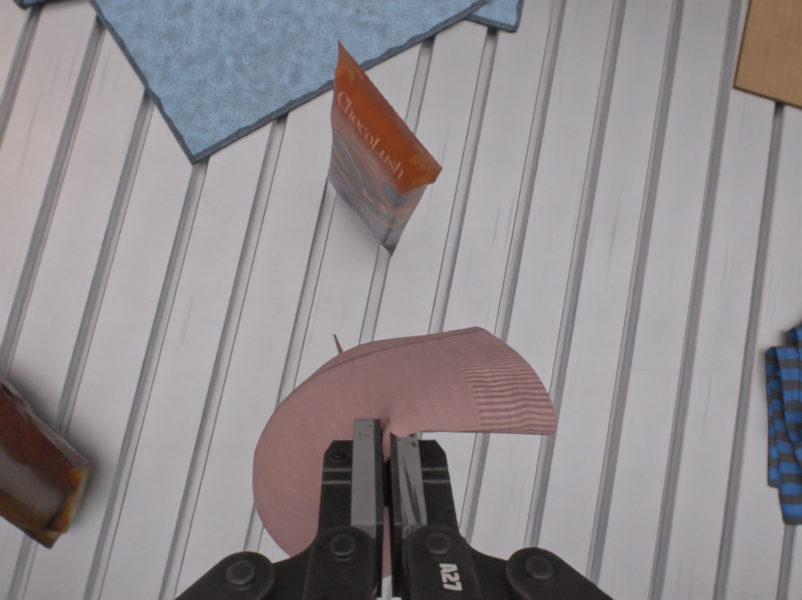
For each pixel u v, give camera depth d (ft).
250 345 1.545
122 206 1.598
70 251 1.535
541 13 1.720
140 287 1.539
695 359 1.640
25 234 1.530
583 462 1.582
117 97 1.590
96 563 1.473
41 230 1.562
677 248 1.672
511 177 1.656
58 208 1.545
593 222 1.660
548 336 1.613
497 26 1.690
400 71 1.664
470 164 1.692
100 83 1.591
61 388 1.495
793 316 1.678
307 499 0.617
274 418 0.683
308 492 0.613
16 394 1.372
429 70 1.672
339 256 1.591
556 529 1.556
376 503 0.441
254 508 1.505
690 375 1.638
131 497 1.479
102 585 1.452
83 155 1.565
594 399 1.604
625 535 1.569
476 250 1.624
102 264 1.561
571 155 1.678
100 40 1.645
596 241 1.655
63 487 1.290
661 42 1.741
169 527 1.478
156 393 1.512
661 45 1.740
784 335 1.669
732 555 1.586
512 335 1.605
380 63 1.662
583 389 1.604
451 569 0.389
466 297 1.607
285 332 1.556
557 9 1.769
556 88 1.697
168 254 1.554
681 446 1.612
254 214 1.619
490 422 0.535
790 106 1.752
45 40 1.592
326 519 0.445
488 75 1.710
